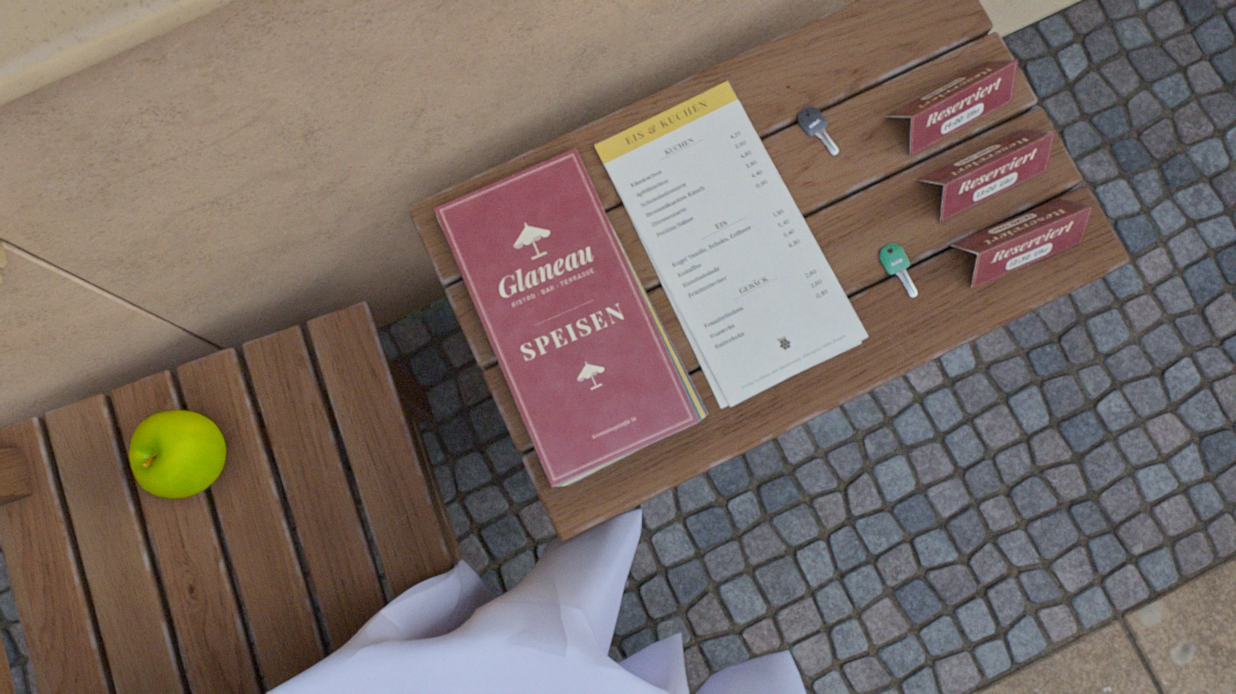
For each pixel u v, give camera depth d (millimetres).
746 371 994
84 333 1130
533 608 882
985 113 1037
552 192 1004
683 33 1117
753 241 1016
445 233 998
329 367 1163
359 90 915
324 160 1009
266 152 942
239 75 809
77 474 1144
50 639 1115
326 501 1138
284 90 859
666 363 975
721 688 1042
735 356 997
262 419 1218
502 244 995
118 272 1031
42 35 619
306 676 817
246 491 1140
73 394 1286
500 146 1175
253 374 1162
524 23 939
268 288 1255
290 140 942
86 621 1118
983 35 1067
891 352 999
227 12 731
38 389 1219
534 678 813
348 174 1063
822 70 1049
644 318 982
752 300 1006
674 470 981
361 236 1236
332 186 1072
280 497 1148
